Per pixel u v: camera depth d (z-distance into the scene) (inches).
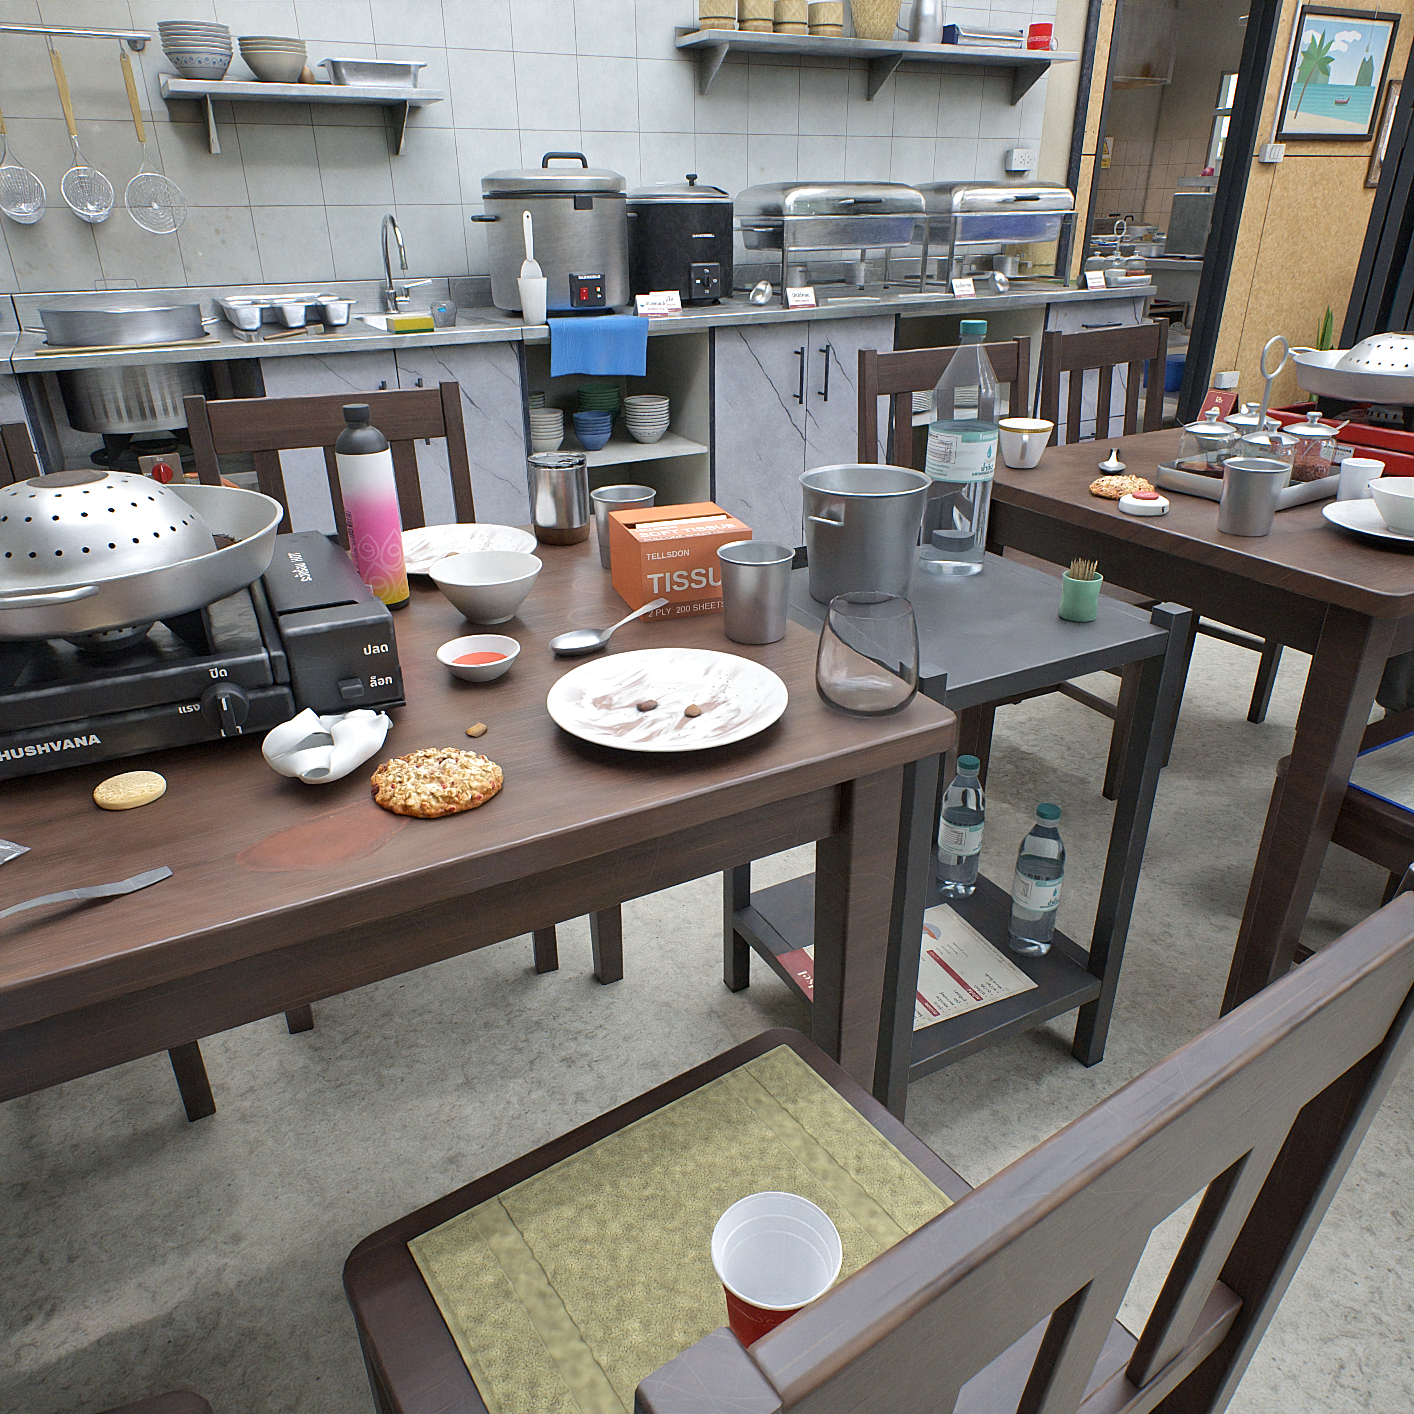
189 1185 53.77
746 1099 35.11
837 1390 10.84
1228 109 192.10
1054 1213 12.35
